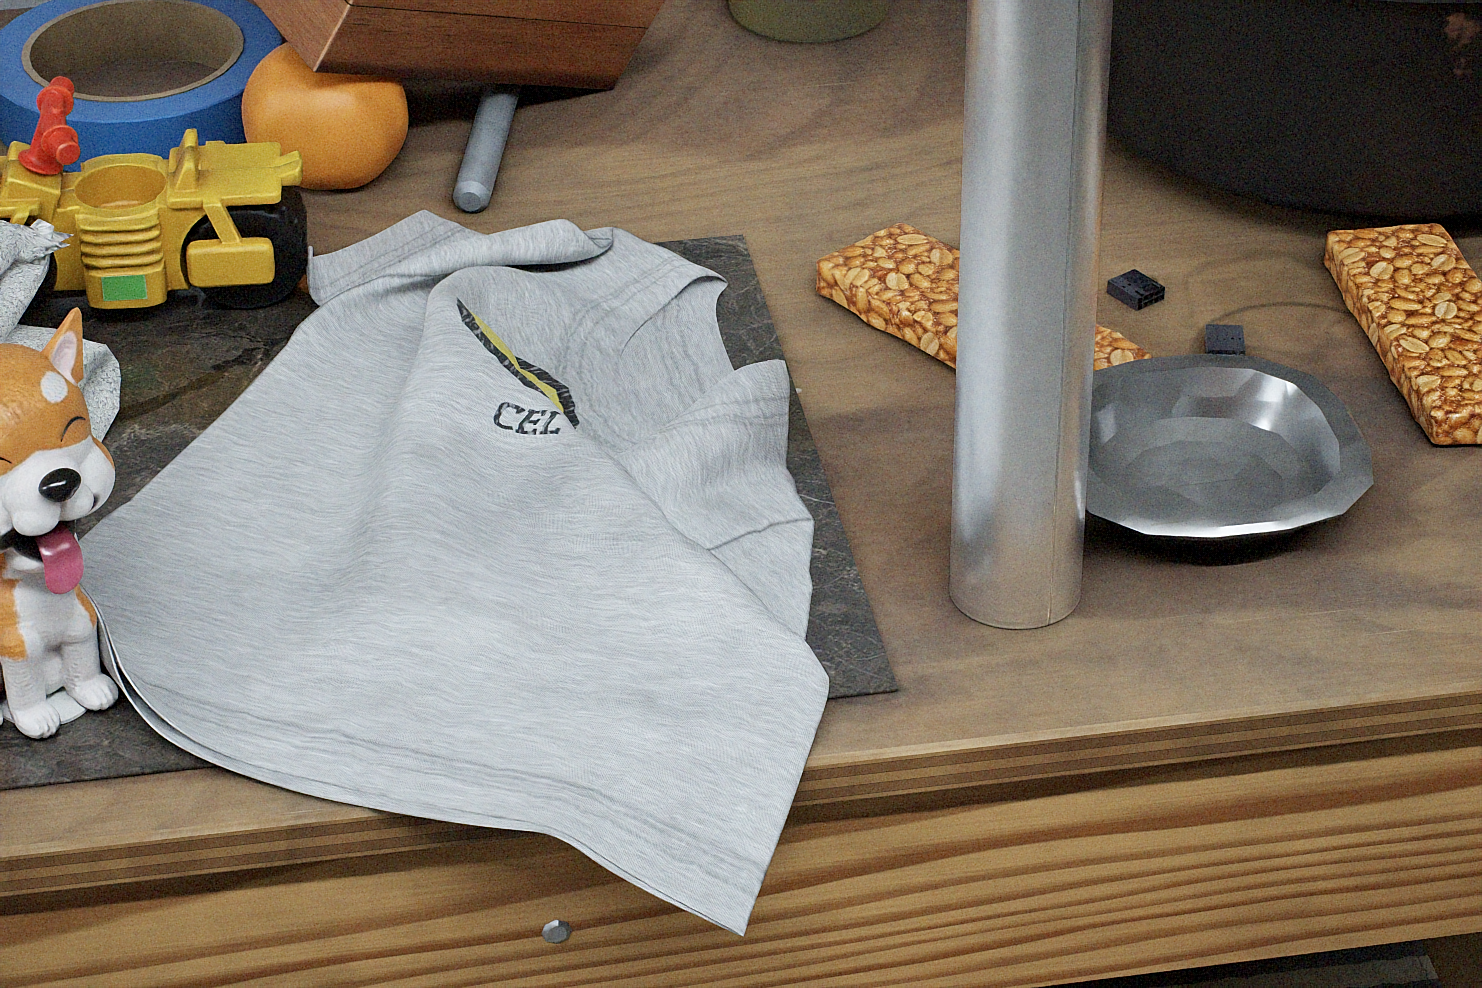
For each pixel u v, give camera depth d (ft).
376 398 4.094
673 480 3.909
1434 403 4.013
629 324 4.215
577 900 3.679
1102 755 3.656
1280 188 4.322
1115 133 4.457
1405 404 4.098
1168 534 3.785
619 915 3.698
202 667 3.701
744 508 3.920
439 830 3.567
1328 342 4.201
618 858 3.517
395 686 3.661
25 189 4.149
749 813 3.576
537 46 4.538
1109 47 3.452
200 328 4.228
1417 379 4.053
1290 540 3.890
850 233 4.401
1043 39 3.395
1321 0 4.140
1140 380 4.019
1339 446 3.902
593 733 3.603
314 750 3.594
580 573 3.789
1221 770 3.728
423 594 3.736
